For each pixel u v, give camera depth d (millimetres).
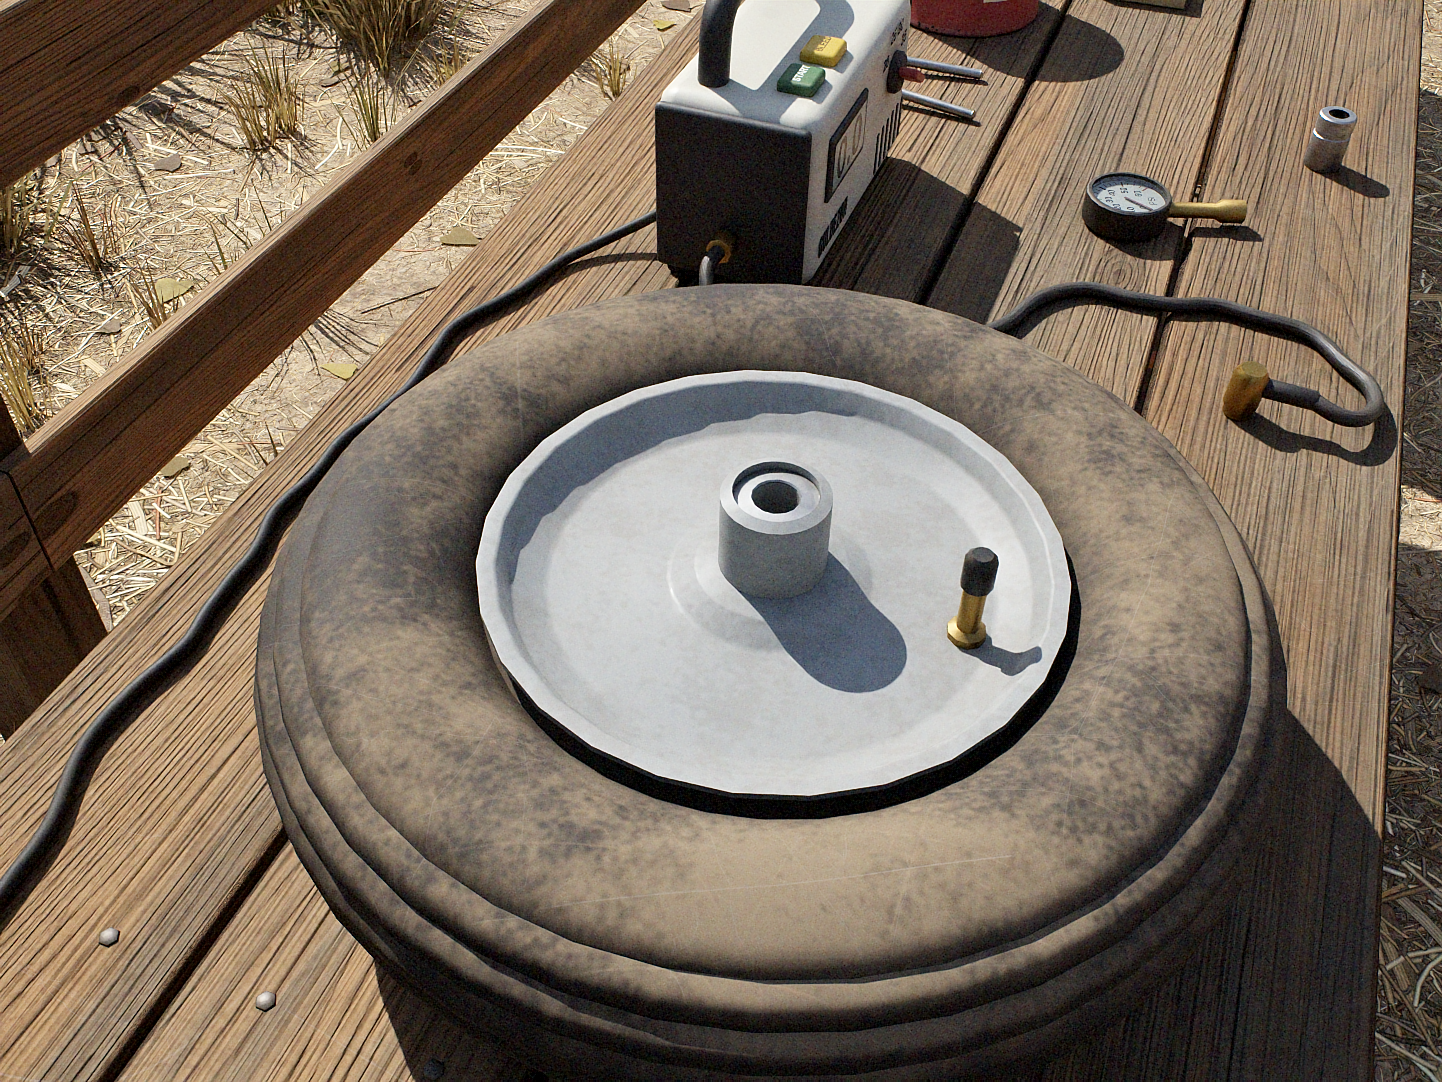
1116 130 986
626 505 565
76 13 1236
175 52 1366
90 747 578
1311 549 683
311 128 2714
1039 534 537
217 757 582
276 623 502
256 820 560
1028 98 1019
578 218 891
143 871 542
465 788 435
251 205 2507
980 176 942
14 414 2019
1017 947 410
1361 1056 497
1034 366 598
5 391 1985
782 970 400
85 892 535
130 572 1843
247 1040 494
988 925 409
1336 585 666
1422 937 1488
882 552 546
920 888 412
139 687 600
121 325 2238
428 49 2970
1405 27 1119
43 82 1222
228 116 2743
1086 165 950
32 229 2437
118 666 616
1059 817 431
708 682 498
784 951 401
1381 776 585
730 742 480
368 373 771
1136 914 423
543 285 836
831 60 782
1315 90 1037
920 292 840
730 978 401
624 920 406
